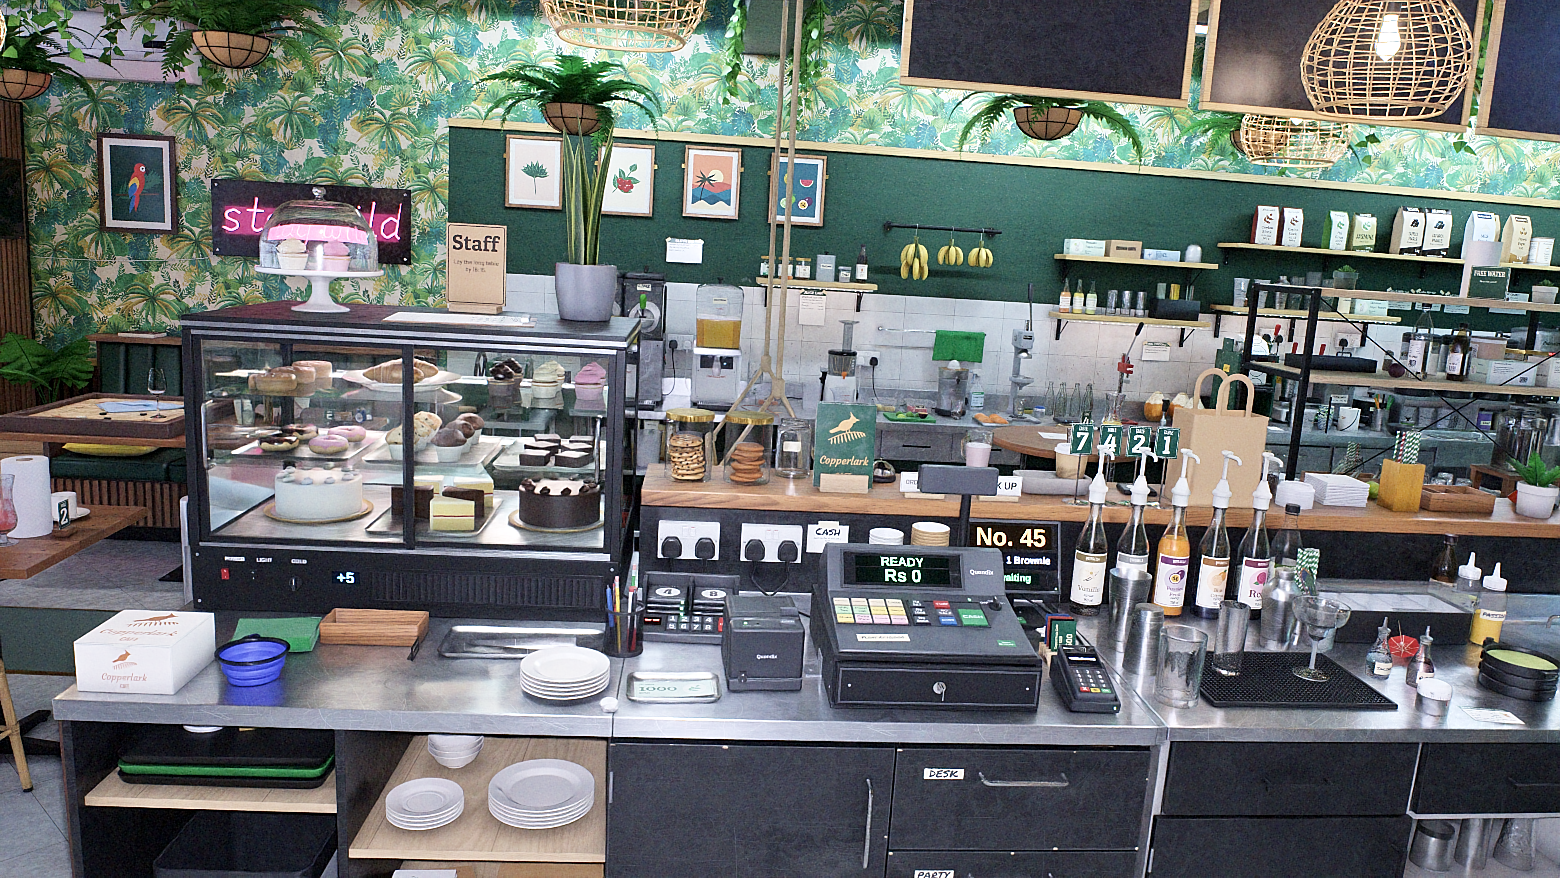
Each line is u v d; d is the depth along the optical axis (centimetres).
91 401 510.1
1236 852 203.2
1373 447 587.9
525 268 598.1
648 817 192.0
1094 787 198.2
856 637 199.7
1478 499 281.9
